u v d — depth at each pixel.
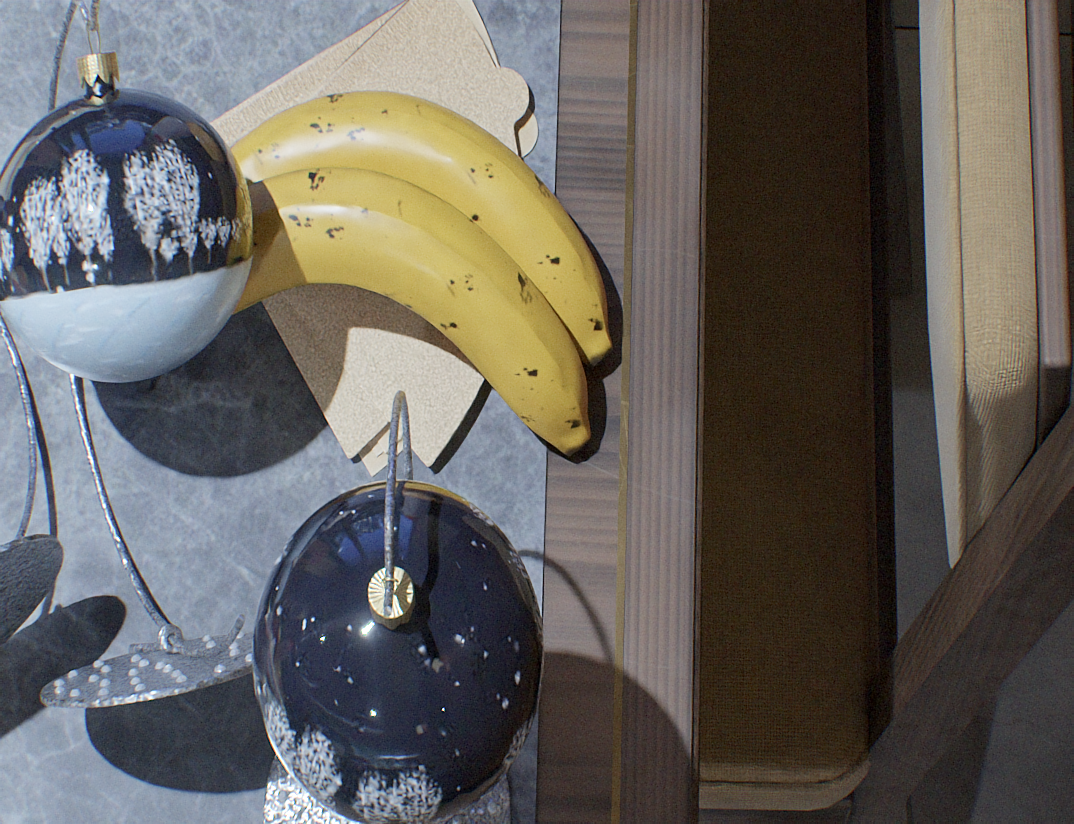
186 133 0.996
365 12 1.140
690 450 1.087
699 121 1.128
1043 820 1.815
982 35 1.095
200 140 0.999
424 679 0.888
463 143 1.071
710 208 1.415
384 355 1.087
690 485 1.083
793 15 1.449
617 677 1.061
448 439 1.078
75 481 1.082
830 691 1.347
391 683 0.887
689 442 1.088
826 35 1.448
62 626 1.065
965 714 1.295
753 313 1.399
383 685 0.887
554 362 1.056
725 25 1.445
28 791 1.047
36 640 1.063
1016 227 1.072
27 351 1.097
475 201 1.069
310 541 0.911
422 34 1.130
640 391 1.094
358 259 1.046
